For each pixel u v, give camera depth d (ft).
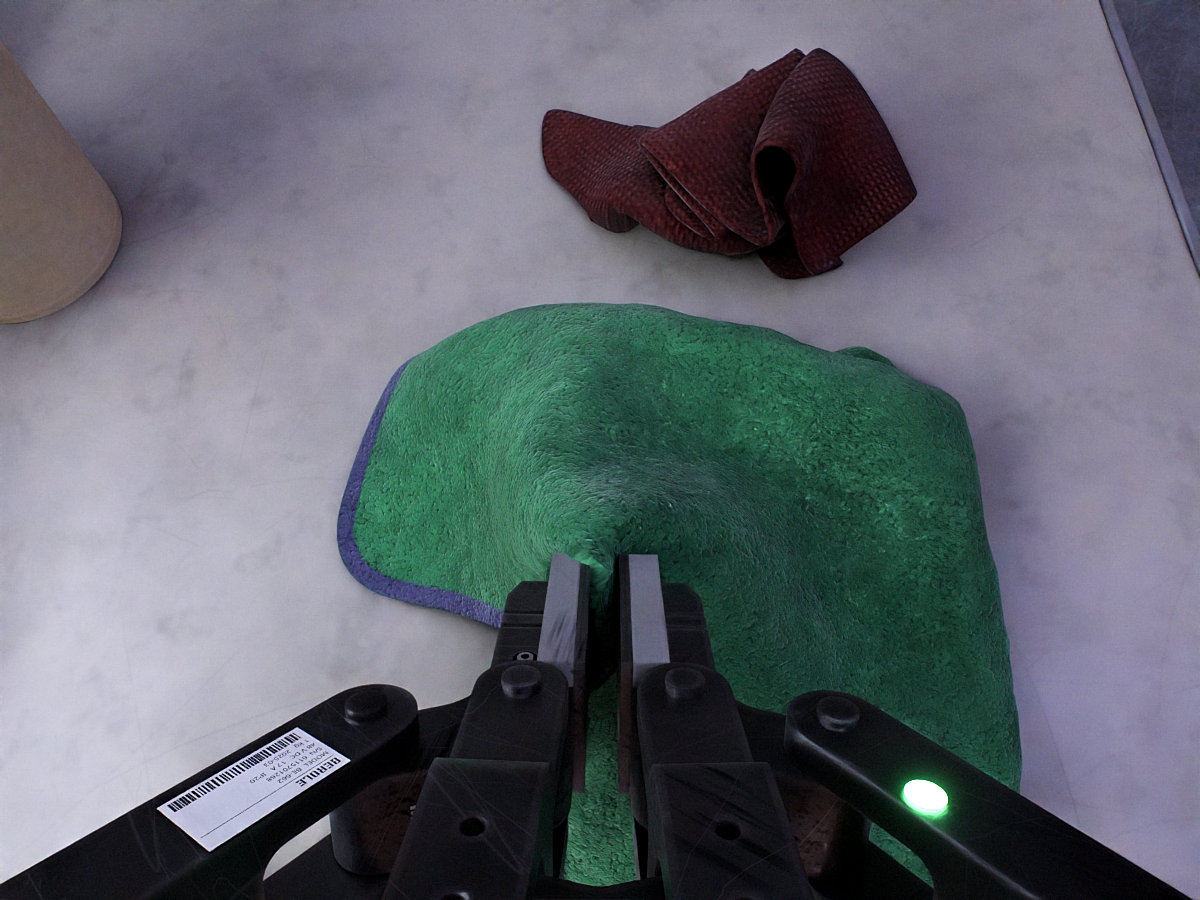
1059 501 0.718
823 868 0.346
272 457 0.775
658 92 0.898
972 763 0.606
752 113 0.747
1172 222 0.807
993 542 0.709
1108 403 0.747
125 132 0.922
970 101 0.870
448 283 0.830
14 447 0.794
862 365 0.684
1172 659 0.668
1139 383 0.751
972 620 0.641
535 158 0.877
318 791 0.306
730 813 0.272
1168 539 0.702
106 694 0.708
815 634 0.593
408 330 0.814
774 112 0.705
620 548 0.504
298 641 0.714
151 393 0.806
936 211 0.826
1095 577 0.694
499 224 0.851
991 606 0.651
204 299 0.840
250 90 0.932
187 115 0.925
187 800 0.295
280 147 0.902
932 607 0.639
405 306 0.824
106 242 0.847
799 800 0.339
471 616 0.678
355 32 0.954
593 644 0.475
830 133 0.735
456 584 0.693
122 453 0.785
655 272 0.821
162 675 0.711
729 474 0.631
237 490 0.766
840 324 0.789
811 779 0.336
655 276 0.819
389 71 0.930
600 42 0.927
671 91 0.898
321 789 0.307
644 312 0.687
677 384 0.661
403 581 0.714
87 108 0.937
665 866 0.260
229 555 0.744
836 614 0.619
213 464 0.776
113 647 0.721
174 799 0.295
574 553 0.483
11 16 0.994
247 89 0.933
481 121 0.898
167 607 0.731
